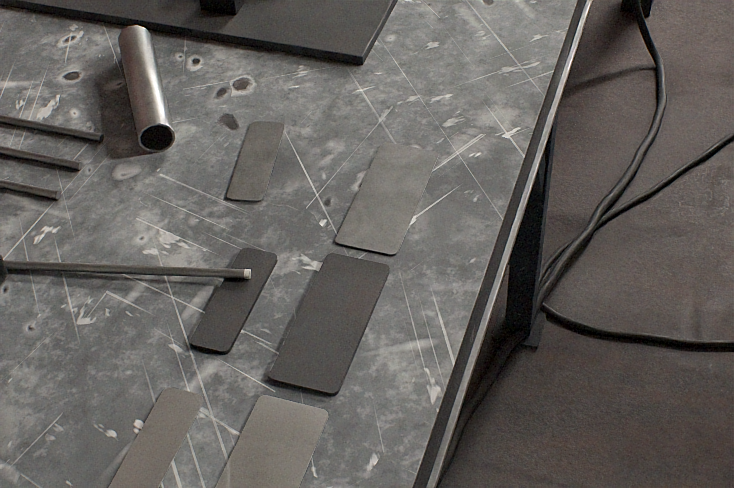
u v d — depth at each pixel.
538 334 1.648
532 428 1.536
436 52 0.813
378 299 0.641
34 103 0.784
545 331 1.659
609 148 1.953
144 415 0.588
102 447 0.574
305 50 0.811
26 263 0.662
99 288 0.654
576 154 1.944
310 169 0.724
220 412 0.587
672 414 1.545
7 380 0.607
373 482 0.554
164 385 0.601
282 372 0.601
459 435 1.515
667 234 1.797
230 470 0.560
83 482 0.559
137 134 0.730
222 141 0.748
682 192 1.866
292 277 0.656
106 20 0.852
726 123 1.992
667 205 1.845
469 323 0.632
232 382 0.601
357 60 0.802
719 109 2.021
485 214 0.689
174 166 0.731
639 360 1.615
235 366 0.609
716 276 1.728
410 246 0.671
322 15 0.838
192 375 0.606
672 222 1.816
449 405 0.617
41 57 0.824
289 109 0.770
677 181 1.886
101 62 0.817
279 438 0.573
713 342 1.622
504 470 1.489
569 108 2.037
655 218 1.824
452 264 0.659
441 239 0.674
